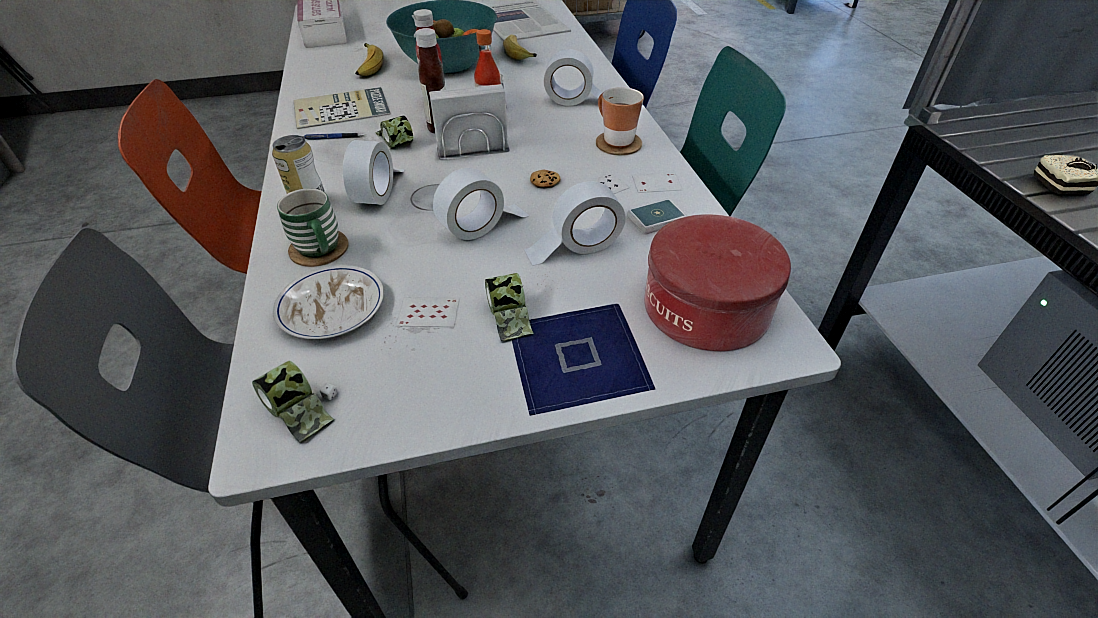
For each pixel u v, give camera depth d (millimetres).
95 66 2896
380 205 1130
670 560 1388
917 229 2290
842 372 1787
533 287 965
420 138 1311
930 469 1555
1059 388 1298
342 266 976
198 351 1180
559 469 1557
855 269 1588
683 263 844
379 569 1374
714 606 1315
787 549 1406
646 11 1920
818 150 2713
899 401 1711
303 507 830
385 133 1276
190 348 1163
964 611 1307
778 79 3252
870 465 1564
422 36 1195
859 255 1564
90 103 2999
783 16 3946
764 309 824
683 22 3871
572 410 792
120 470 1557
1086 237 1001
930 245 2220
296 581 1355
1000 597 1328
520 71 1562
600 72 1556
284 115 1389
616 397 807
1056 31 1270
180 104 1457
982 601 1322
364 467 733
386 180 1141
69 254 949
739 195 1462
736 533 1433
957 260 2158
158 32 2862
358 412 791
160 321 1105
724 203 1534
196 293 2040
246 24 2927
